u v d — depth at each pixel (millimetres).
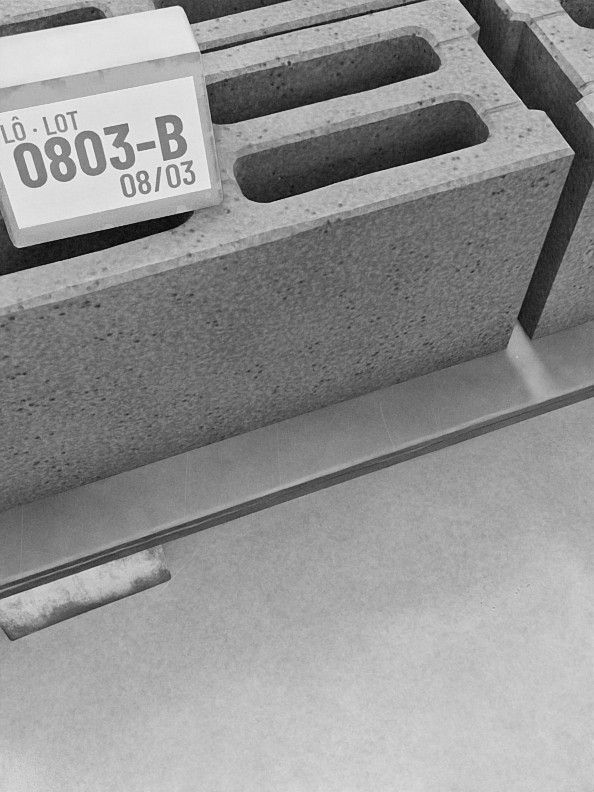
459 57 540
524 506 744
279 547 724
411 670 674
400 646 683
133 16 441
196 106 443
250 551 722
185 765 639
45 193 448
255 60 539
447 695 665
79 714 657
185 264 462
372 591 706
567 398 654
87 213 461
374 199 481
